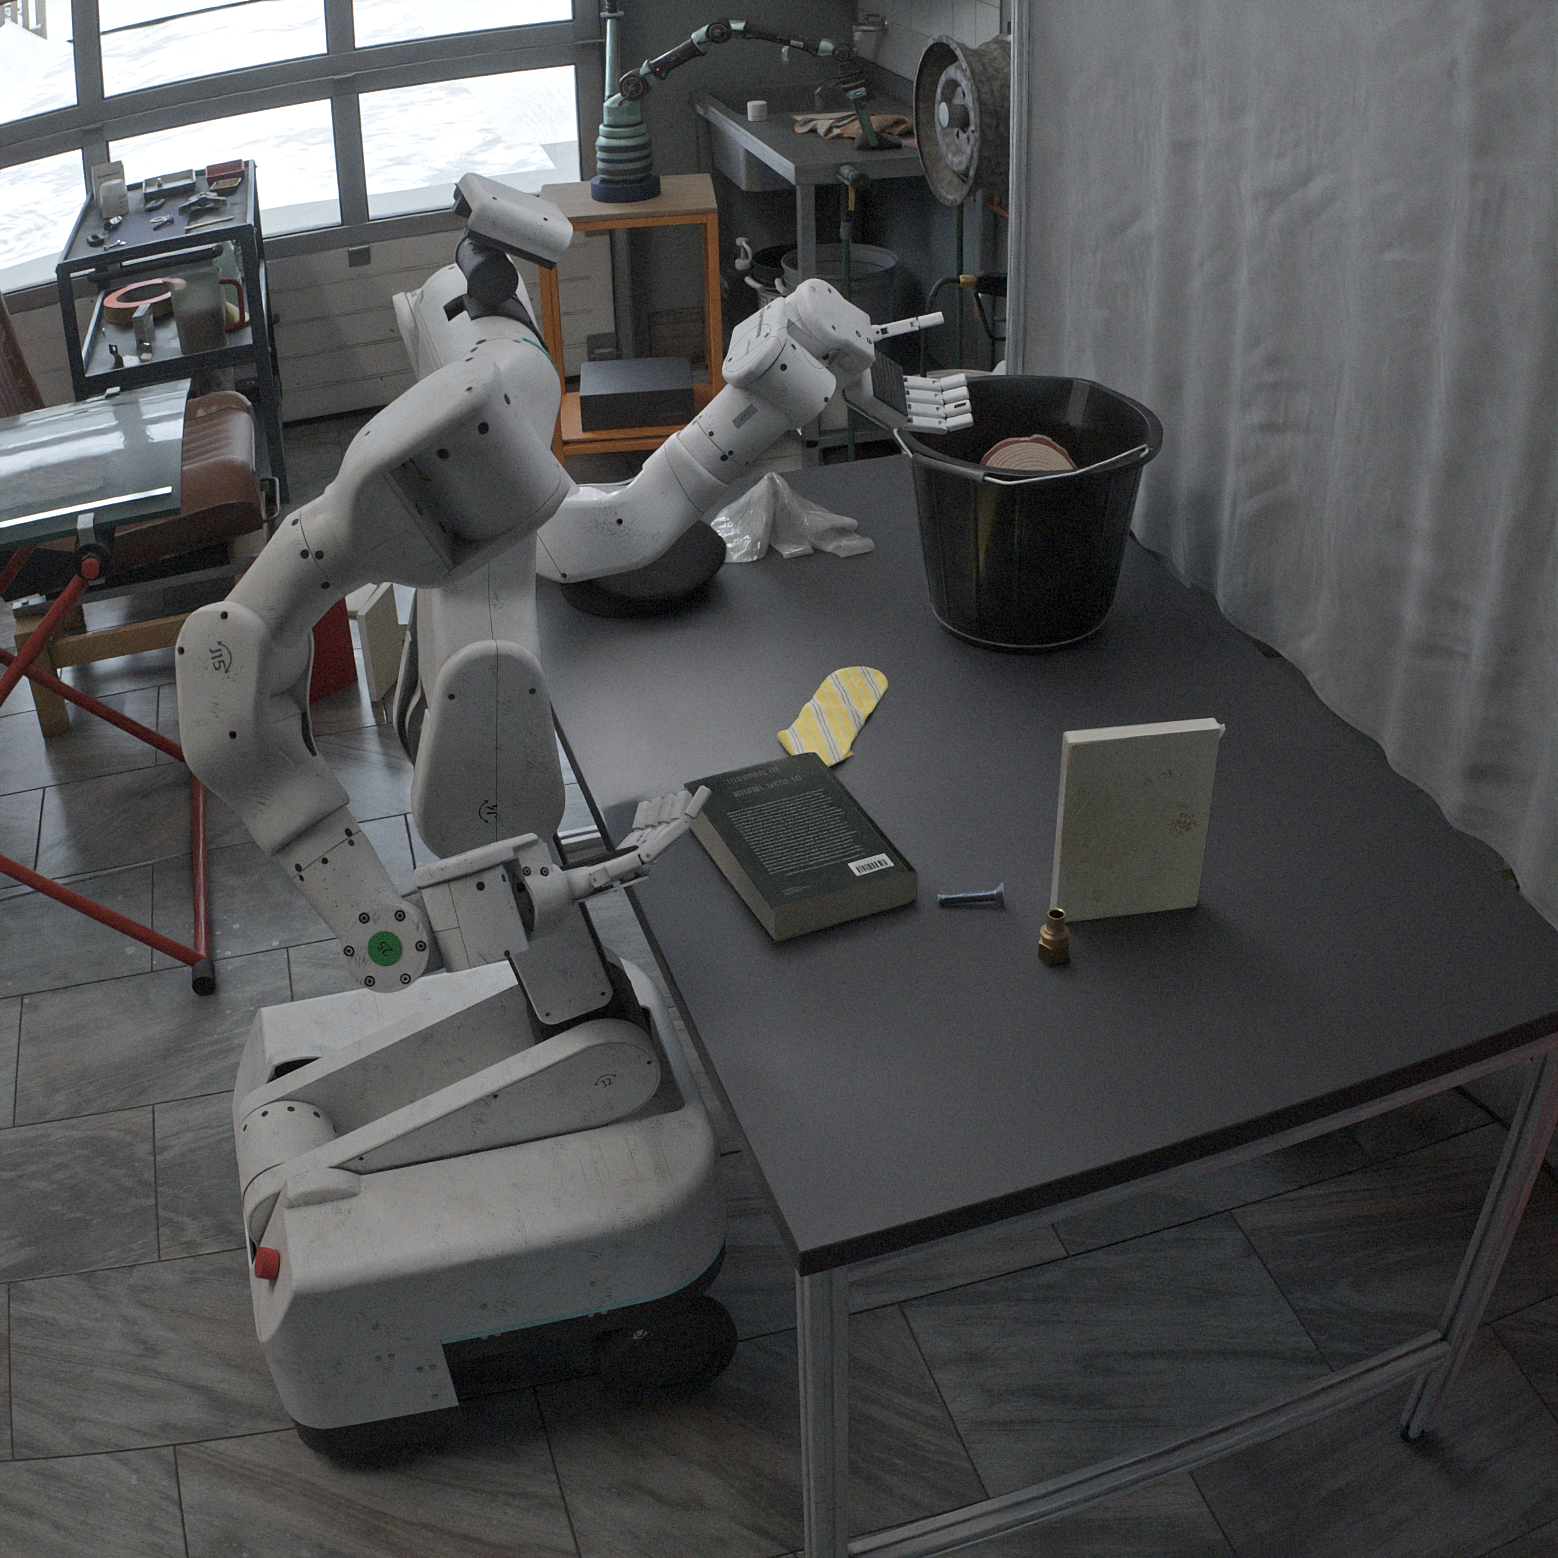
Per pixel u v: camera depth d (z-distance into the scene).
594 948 1.962
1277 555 2.107
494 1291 1.920
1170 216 2.144
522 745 1.732
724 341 4.945
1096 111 2.251
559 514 1.828
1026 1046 1.566
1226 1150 1.505
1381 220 1.717
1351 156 1.747
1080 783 1.624
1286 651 2.140
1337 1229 2.353
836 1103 1.511
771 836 1.775
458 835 1.764
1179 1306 2.254
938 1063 1.551
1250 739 1.988
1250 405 2.066
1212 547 2.260
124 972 2.877
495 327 1.516
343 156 4.566
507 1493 2.018
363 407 4.993
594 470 4.601
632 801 1.906
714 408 1.816
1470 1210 2.362
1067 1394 2.140
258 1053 2.187
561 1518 1.988
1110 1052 1.556
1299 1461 2.020
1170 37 2.022
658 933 1.714
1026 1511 1.753
